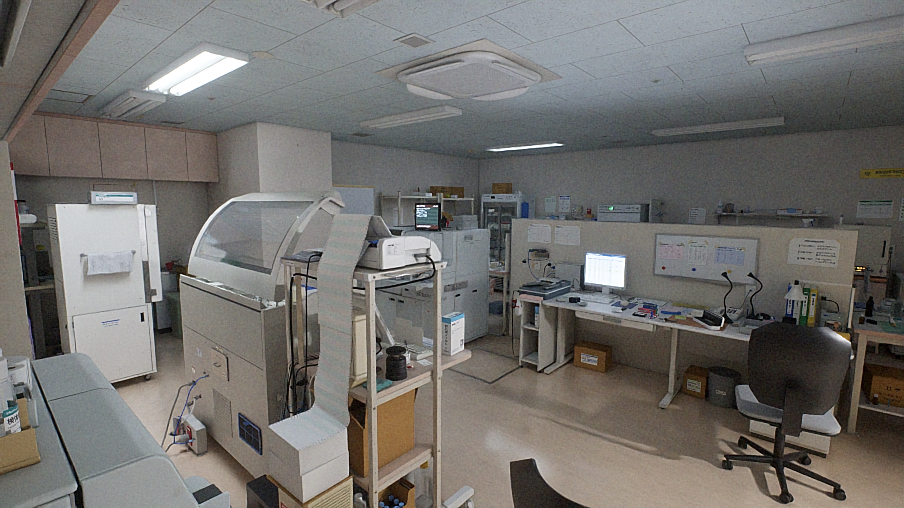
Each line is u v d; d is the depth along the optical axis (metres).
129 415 0.650
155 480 0.547
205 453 2.746
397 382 1.853
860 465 2.658
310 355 2.169
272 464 1.710
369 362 1.672
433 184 7.619
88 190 4.855
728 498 2.354
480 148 6.942
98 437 0.580
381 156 6.670
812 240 3.262
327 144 5.367
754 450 2.814
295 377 1.986
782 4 1.886
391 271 1.693
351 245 1.731
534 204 7.693
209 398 2.796
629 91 3.363
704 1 1.861
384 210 6.806
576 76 2.972
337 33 2.235
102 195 3.433
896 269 4.823
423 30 2.190
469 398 3.541
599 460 2.696
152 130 4.905
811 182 5.243
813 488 2.440
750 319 3.191
